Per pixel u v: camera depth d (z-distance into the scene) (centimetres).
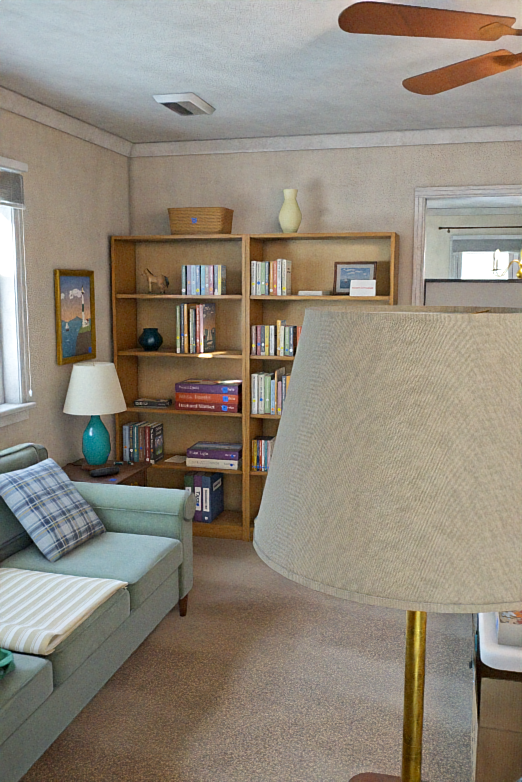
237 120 404.5
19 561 303.0
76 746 254.9
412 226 439.5
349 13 178.4
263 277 435.2
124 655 285.5
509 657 168.5
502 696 211.2
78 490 350.7
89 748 253.8
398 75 316.3
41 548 303.3
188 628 342.3
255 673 303.0
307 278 457.2
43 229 383.5
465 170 427.9
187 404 457.2
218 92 345.4
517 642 171.8
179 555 330.0
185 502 337.2
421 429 71.9
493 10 240.9
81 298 421.8
